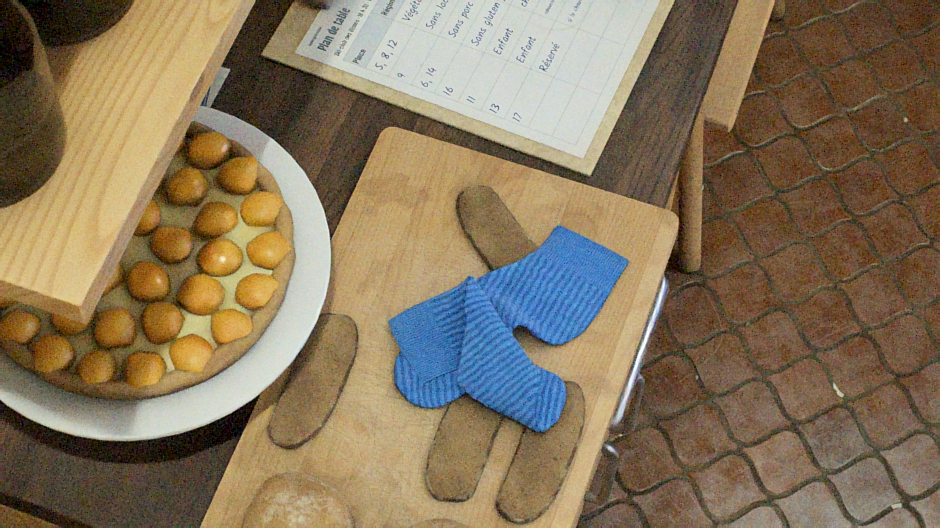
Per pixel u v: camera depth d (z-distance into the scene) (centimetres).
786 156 267.3
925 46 277.6
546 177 160.7
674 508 240.3
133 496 147.9
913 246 260.2
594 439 148.7
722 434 245.6
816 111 271.3
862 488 241.9
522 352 148.2
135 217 111.3
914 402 248.2
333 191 162.3
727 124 233.5
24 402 141.4
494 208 158.4
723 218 262.1
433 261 156.5
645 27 171.0
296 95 167.2
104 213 109.8
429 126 165.8
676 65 169.5
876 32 278.7
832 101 272.4
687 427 246.0
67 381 140.1
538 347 152.7
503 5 172.0
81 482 148.4
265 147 153.2
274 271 145.2
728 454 244.2
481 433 148.2
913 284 257.2
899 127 270.2
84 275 107.7
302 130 165.4
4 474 148.6
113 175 111.1
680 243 253.0
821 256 259.2
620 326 153.7
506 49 169.5
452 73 168.1
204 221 146.9
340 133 165.3
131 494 148.0
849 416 247.0
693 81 168.7
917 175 266.1
